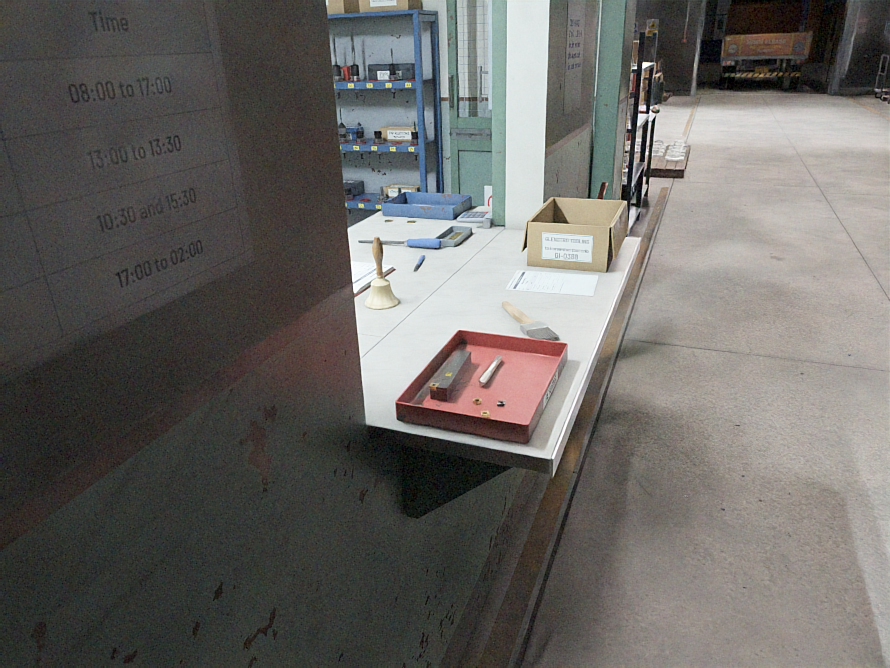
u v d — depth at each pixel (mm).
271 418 784
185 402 642
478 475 1130
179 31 574
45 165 473
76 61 485
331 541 969
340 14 3702
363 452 1034
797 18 19550
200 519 685
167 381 615
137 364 579
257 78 682
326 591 974
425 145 3857
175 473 641
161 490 626
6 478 476
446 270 1719
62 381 510
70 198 495
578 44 2203
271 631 844
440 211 2199
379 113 4160
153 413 604
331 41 4084
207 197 632
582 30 2237
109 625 586
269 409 777
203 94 610
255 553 788
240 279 697
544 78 1858
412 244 1911
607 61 3284
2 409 467
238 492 741
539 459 942
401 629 1299
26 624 507
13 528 486
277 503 819
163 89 565
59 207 487
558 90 2014
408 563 1289
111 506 571
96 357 537
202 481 680
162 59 560
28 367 480
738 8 19986
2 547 480
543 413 1048
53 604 528
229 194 661
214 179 638
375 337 1341
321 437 903
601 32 3241
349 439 983
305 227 801
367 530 1086
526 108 1910
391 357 1253
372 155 4296
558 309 1447
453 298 1530
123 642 604
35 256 474
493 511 1903
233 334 698
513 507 2159
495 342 1258
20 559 495
